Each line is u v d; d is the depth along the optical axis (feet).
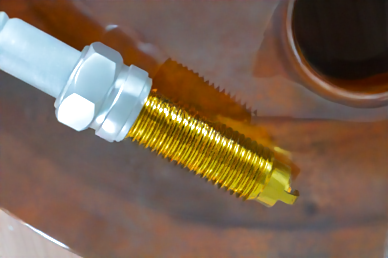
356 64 0.703
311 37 0.724
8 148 0.640
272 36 0.601
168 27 0.606
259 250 0.639
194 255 0.644
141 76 0.575
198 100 0.618
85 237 0.649
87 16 0.611
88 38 0.616
